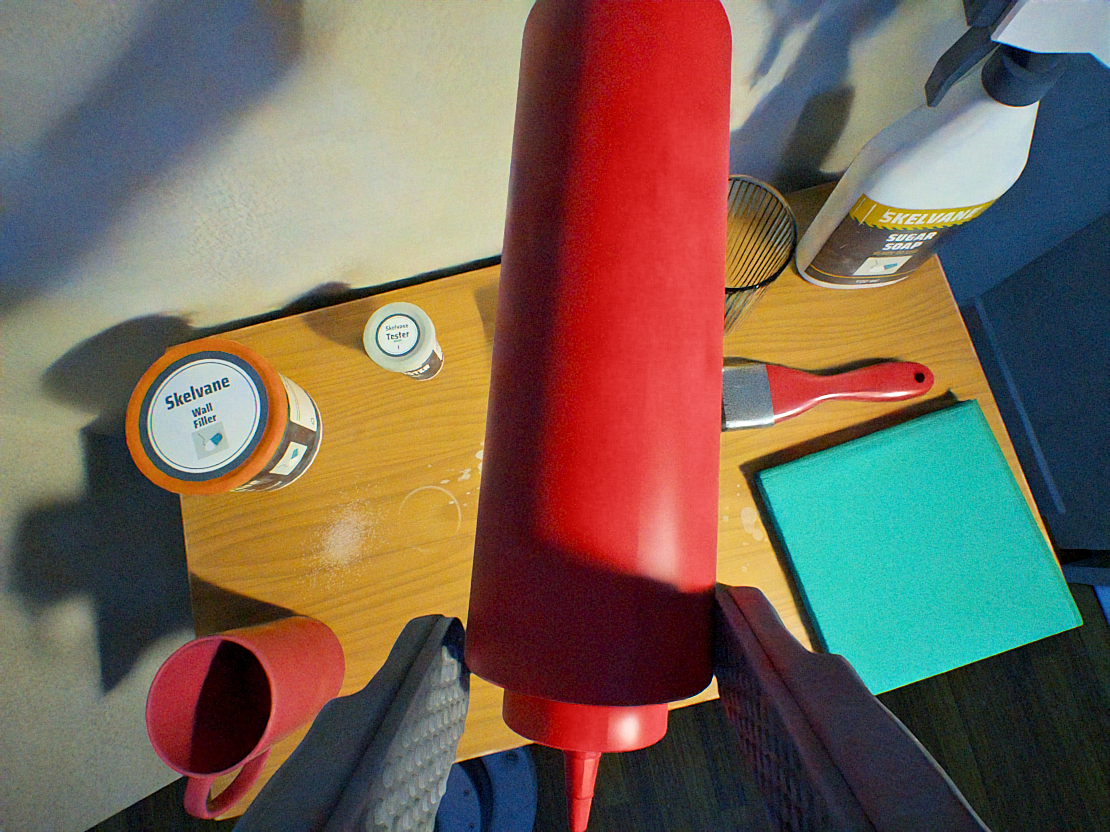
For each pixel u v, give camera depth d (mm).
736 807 963
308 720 401
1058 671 978
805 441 453
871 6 344
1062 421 943
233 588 454
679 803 969
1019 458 1036
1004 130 303
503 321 128
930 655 408
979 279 957
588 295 115
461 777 891
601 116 121
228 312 503
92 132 301
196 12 256
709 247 125
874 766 69
